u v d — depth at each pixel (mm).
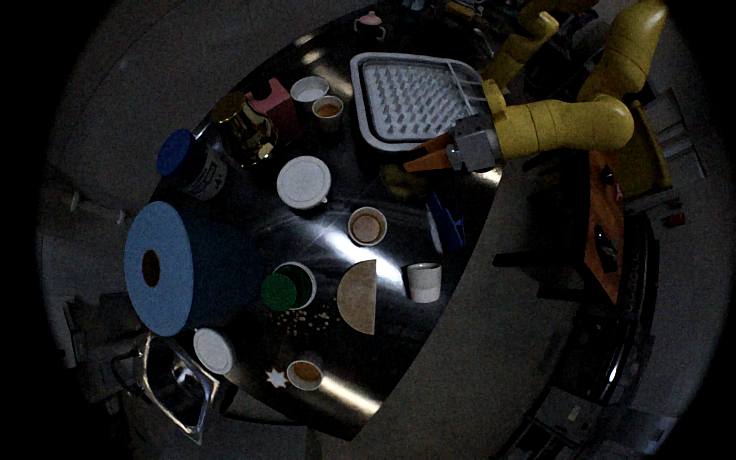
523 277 1437
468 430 1098
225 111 164
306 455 622
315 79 390
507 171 1594
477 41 629
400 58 413
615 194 873
